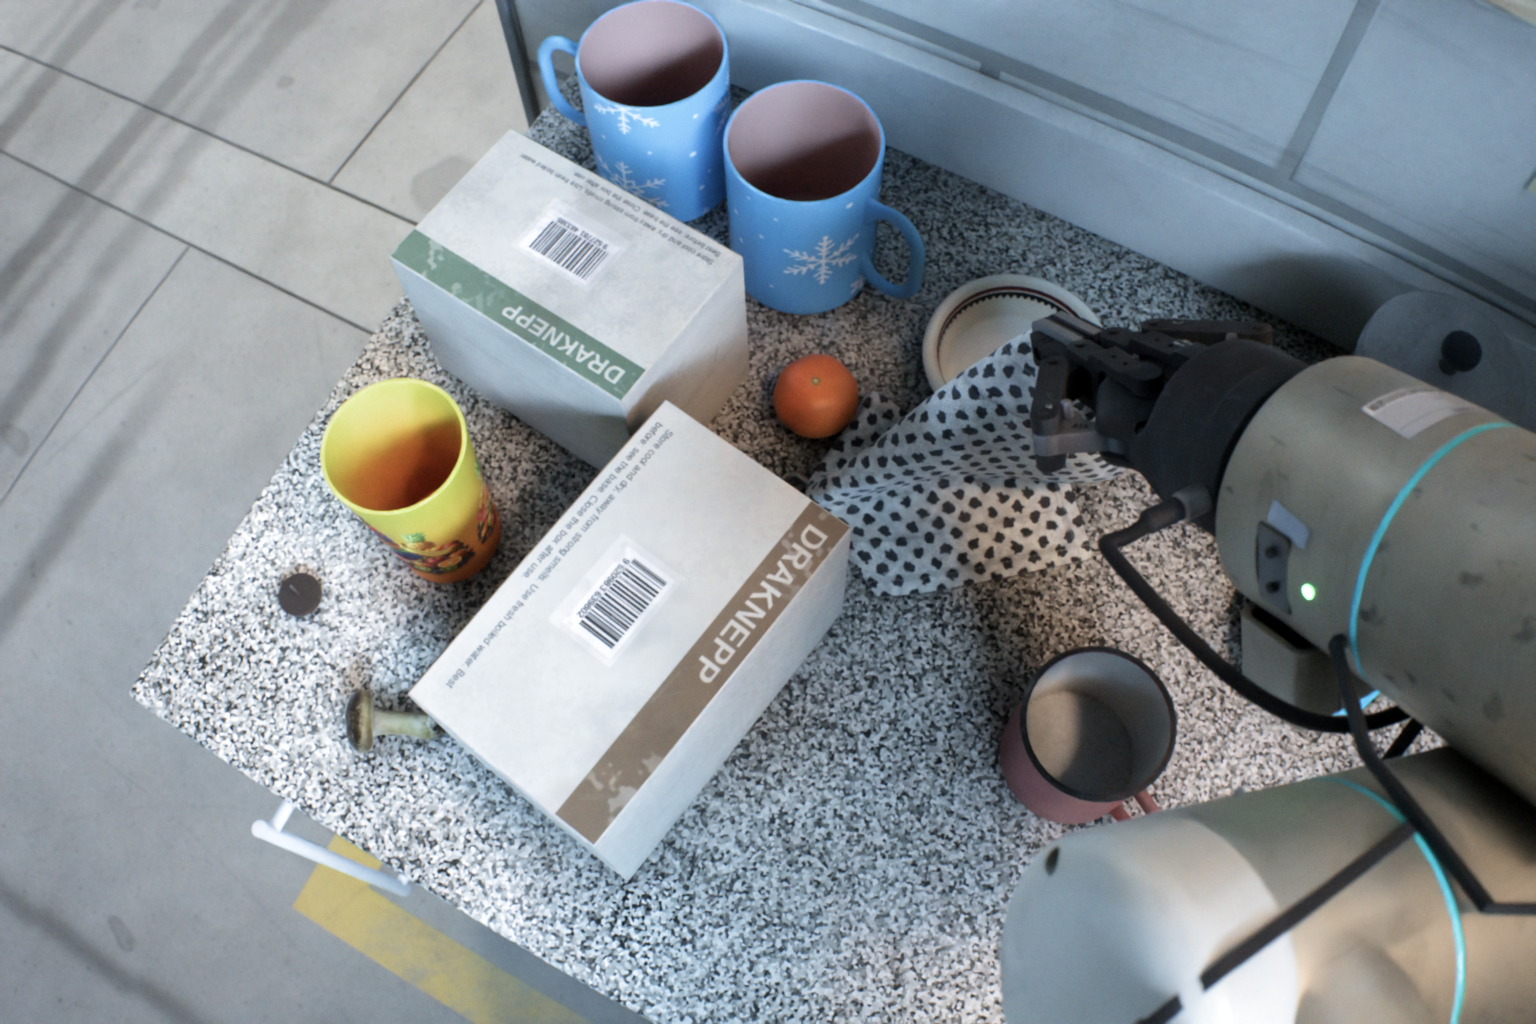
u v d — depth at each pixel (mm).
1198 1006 279
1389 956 295
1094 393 548
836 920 691
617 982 680
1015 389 641
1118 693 704
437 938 1549
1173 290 840
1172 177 770
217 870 1583
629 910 695
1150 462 483
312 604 759
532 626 622
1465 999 306
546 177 725
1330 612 386
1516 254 690
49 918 1555
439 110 2048
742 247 797
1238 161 758
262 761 730
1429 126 650
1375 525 366
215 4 2173
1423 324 674
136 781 1629
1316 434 397
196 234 1969
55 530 1774
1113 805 661
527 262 702
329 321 1896
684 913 694
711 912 694
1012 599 759
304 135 2039
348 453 696
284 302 1912
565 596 627
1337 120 685
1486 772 350
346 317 1898
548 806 588
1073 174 816
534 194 720
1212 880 298
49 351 1894
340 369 1863
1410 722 441
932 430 688
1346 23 625
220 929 1553
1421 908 306
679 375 717
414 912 1562
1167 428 470
